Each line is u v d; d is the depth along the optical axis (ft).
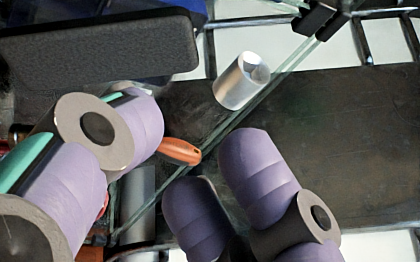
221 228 0.276
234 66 1.344
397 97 4.040
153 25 1.189
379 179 3.665
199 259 0.271
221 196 3.651
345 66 4.376
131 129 0.225
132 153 0.211
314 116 3.977
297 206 0.241
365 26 4.612
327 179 3.683
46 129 0.192
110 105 0.226
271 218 0.246
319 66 4.388
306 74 4.208
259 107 4.044
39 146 0.180
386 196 3.592
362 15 4.599
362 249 3.514
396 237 3.548
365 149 3.801
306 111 4.005
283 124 3.950
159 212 3.601
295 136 3.887
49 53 1.243
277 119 3.977
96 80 1.351
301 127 3.928
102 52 1.255
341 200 3.591
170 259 3.535
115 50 1.252
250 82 1.326
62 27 1.197
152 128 0.239
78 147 0.188
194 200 0.278
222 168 0.264
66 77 1.330
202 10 1.667
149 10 1.197
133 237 3.708
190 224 0.275
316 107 4.021
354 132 3.884
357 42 4.515
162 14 1.186
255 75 1.400
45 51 1.236
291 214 0.241
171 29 1.202
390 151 3.783
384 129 3.887
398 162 3.731
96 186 0.186
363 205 3.563
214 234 0.273
